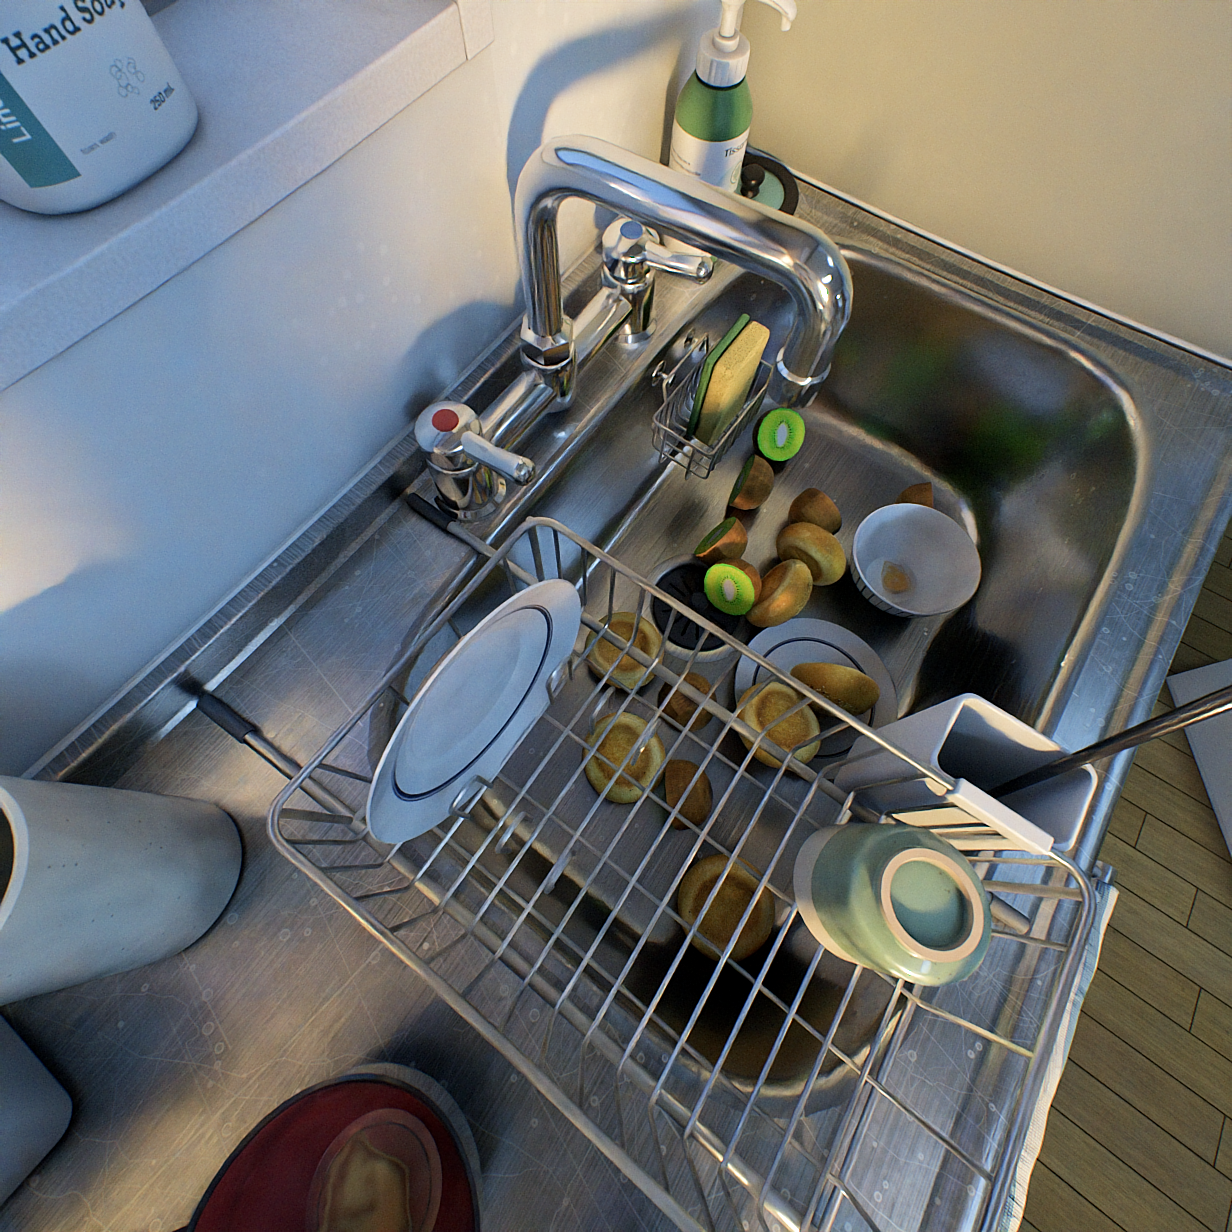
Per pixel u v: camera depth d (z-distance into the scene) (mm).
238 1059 322
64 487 273
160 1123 313
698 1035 372
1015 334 536
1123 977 1101
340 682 395
